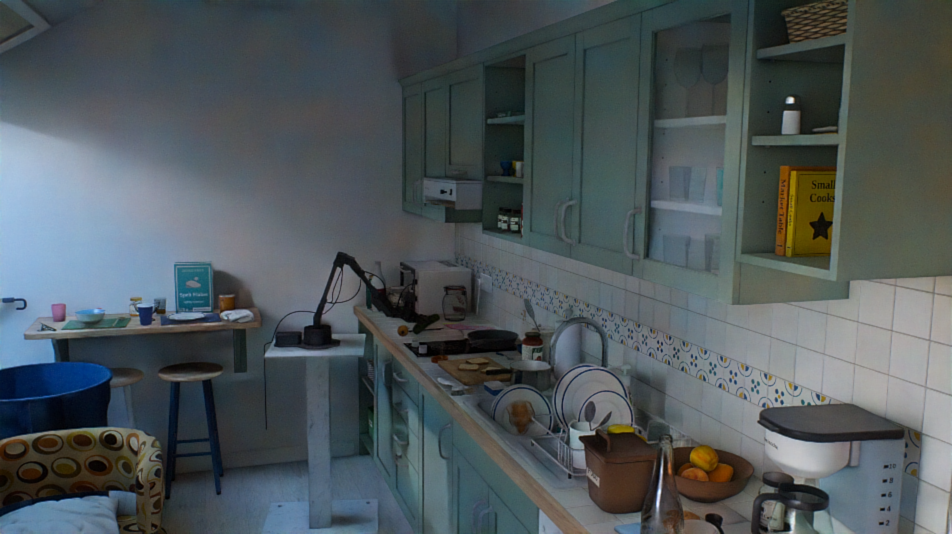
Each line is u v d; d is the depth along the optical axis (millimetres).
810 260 1686
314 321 3779
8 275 4204
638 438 2126
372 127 4692
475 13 4452
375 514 4069
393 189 4778
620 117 2293
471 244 4620
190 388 4564
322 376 3812
